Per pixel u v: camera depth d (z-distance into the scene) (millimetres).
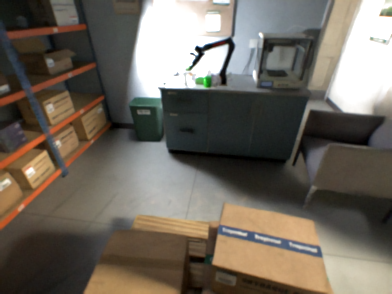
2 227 1672
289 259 771
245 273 734
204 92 2106
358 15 3327
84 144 2619
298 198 2039
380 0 2853
